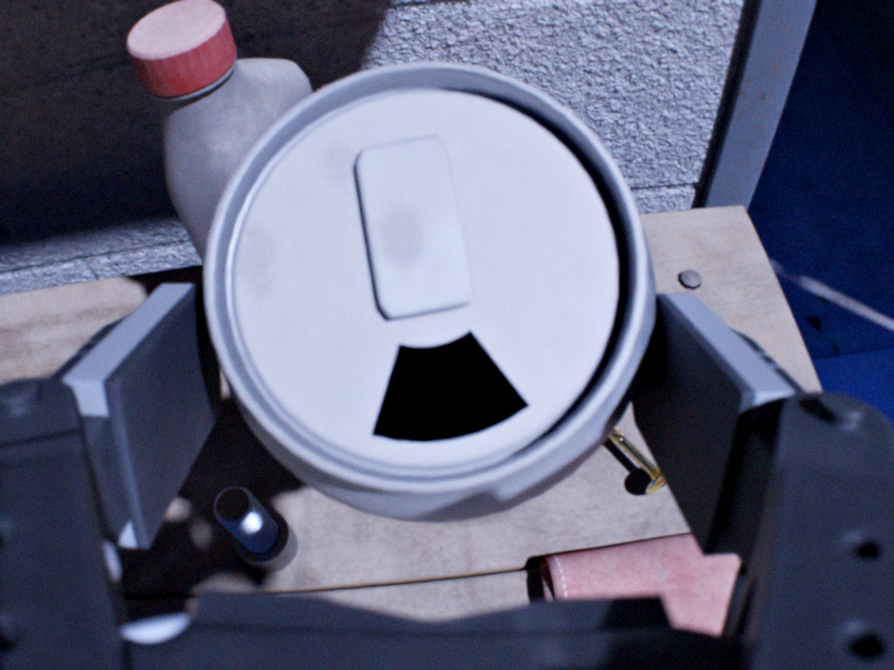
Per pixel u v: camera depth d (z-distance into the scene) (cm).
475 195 9.0
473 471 8.4
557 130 9.2
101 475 6.9
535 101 8.9
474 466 8.6
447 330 8.8
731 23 47.3
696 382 8.5
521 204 9.0
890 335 137.1
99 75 46.2
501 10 45.9
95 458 6.8
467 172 9.1
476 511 9.4
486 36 47.6
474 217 9.0
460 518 9.6
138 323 8.6
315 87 49.9
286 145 9.4
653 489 35.7
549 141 9.1
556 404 8.5
